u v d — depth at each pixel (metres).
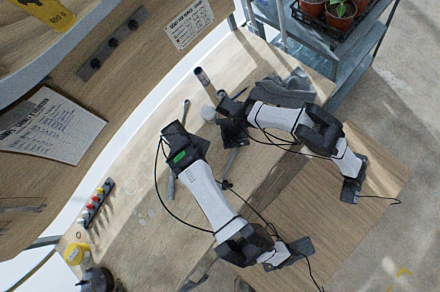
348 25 1.040
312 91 1.013
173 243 0.821
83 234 0.797
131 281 0.757
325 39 1.078
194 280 1.318
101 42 0.574
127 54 0.688
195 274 1.331
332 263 0.843
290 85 1.023
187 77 1.044
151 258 0.796
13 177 0.524
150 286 0.759
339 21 0.991
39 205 0.598
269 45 1.107
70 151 0.639
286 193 0.920
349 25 1.053
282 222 0.886
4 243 0.605
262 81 1.000
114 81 0.699
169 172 0.907
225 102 0.724
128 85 0.765
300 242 0.855
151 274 0.775
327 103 1.463
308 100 1.014
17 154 0.504
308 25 1.102
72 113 0.587
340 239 0.871
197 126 0.971
